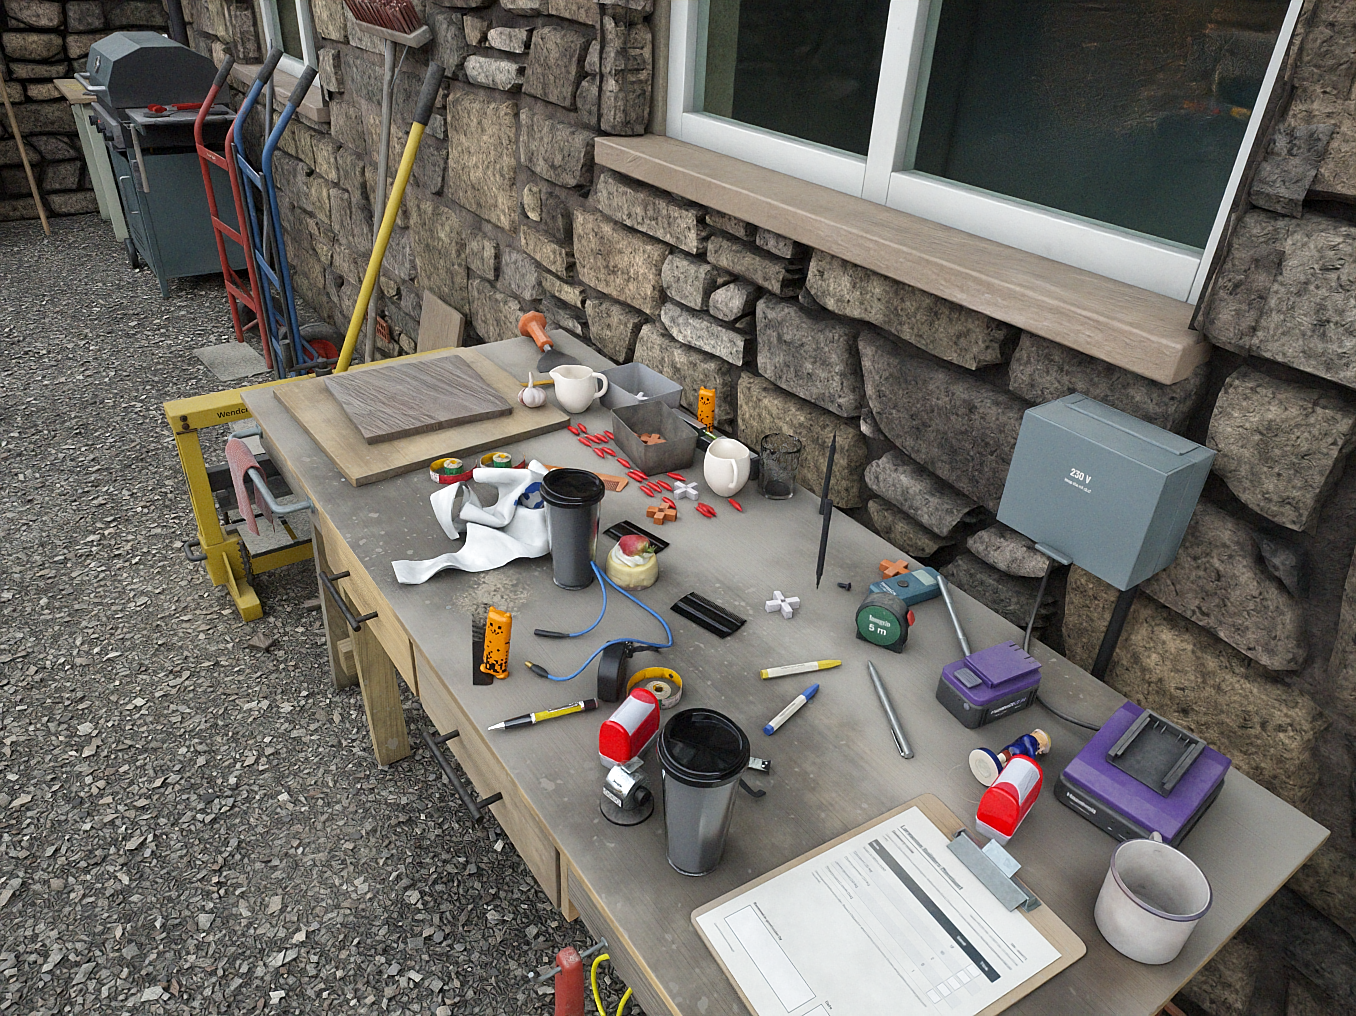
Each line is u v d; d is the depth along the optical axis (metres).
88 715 2.201
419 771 2.110
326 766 2.105
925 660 1.299
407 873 1.884
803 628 1.346
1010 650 1.227
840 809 1.069
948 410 1.494
